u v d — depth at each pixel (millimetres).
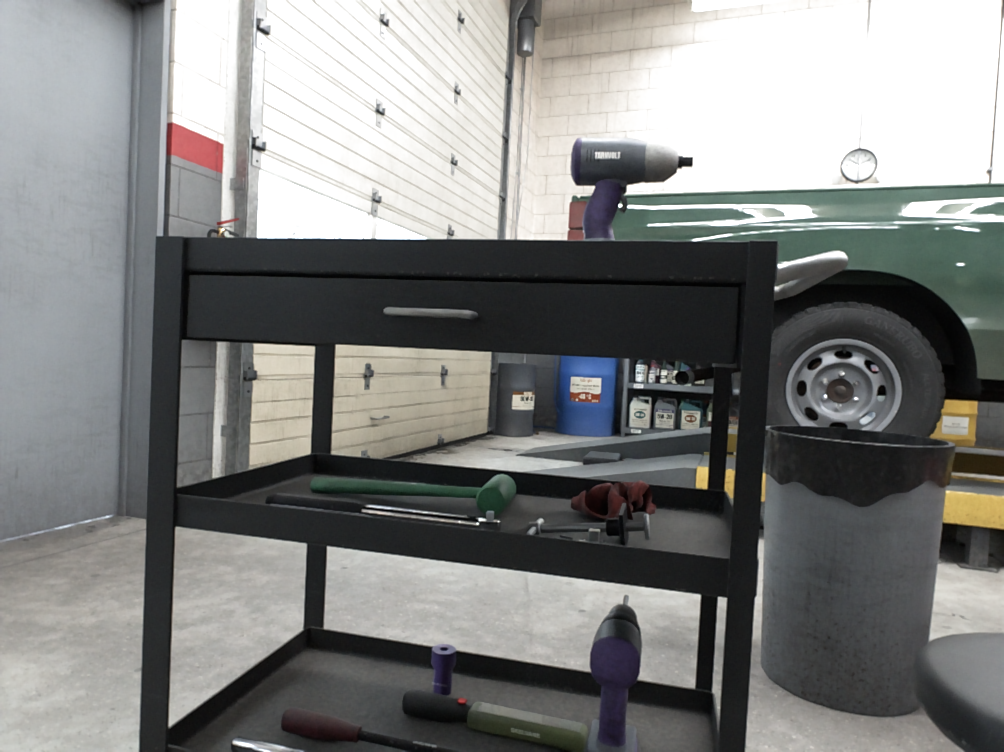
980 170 5822
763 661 1629
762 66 6408
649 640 1777
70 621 1715
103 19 2558
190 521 895
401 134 4315
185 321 896
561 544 774
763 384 712
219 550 2358
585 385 6412
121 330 2711
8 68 2247
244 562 2243
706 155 6593
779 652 1556
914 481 1407
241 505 876
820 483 1460
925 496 1421
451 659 1157
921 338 2766
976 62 5821
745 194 2981
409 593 2033
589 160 979
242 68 2987
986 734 642
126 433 2726
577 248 763
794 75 6314
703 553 889
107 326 2650
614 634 876
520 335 781
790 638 1526
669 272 739
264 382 3233
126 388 2721
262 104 3102
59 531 2485
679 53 6666
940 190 2725
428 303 808
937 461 1414
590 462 4023
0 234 2254
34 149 2343
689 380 3087
